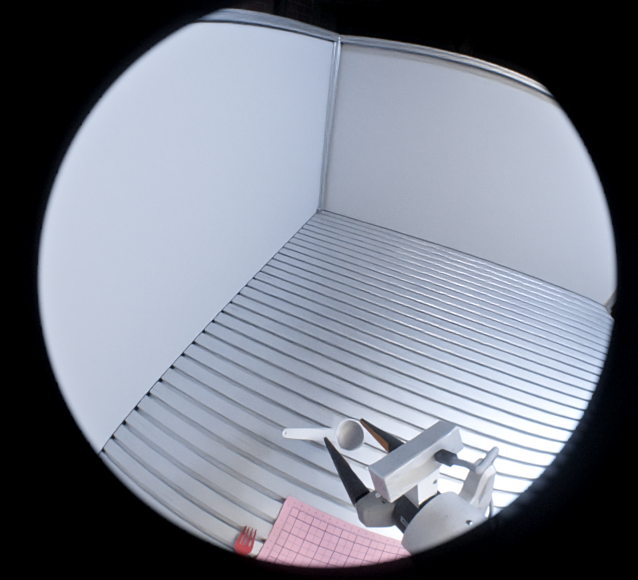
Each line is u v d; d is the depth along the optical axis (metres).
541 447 0.453
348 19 2.805
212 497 0.364
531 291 0.838
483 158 0.743
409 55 0.648
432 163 0.816
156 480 0.364
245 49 0.407
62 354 0.284
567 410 0.516
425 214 0.934
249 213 0.623
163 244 0.412
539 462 0.428
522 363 0.615
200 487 0.372
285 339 0.618
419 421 0.494
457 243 0.953
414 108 0.735
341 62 0.725
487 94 0.633
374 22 2.980
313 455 0.434
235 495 0.372
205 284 0.555
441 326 0.684
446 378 0.572
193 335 0.571
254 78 0.462
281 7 1.328
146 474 0.367
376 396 0.527
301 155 0.772
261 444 0.438
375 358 0.594
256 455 0.423
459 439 0.214
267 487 0.388
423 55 0.635
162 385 0.490
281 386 0.532
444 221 0.922
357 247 0.915
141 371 0.446
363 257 0.875
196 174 0.427
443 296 0.772
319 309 0.685
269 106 0.541
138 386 0.447
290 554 0.312
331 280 0.787
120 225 0.327
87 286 0.305
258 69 0.461
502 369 0.598
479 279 0.858
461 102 0.674
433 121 0.737
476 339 0.662
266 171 0.627
